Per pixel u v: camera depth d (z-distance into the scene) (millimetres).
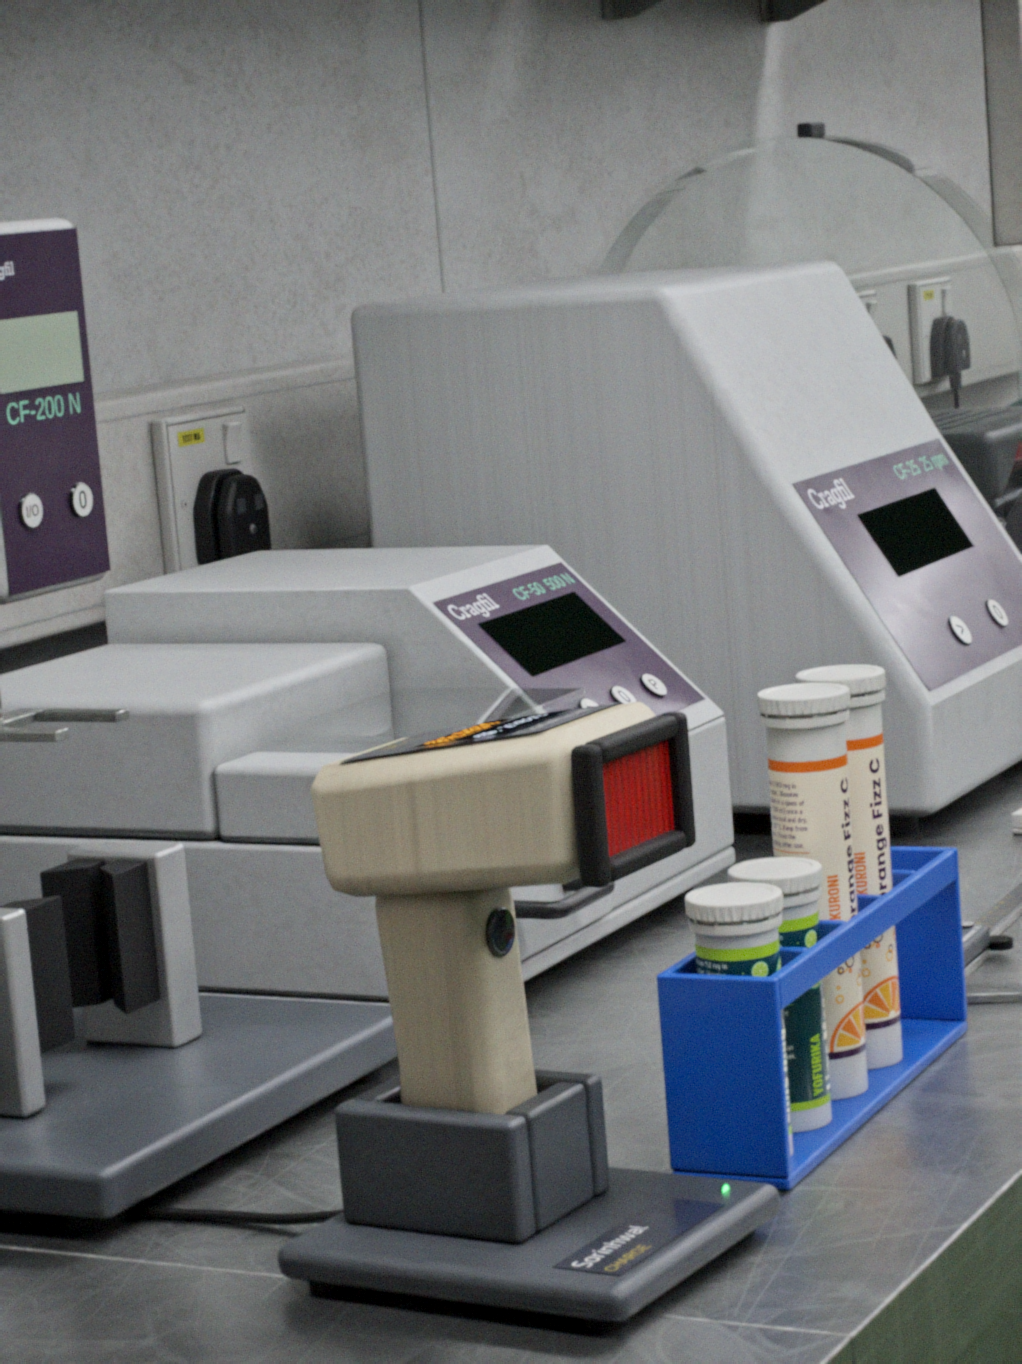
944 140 2925
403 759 995
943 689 1630
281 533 1819
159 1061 1216
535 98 2198
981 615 1722
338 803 1005
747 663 1642
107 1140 1117
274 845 1316
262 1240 1077
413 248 2047
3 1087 1153
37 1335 1002
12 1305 1032
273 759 1325
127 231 1762
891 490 1724
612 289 1648
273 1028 1251
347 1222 1038
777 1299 981
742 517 1629
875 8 2770
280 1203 1115
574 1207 1029
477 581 1492
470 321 1682
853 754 1184
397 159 2029
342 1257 1008
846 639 1614
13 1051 1148
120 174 1756
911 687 1606
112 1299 1030
